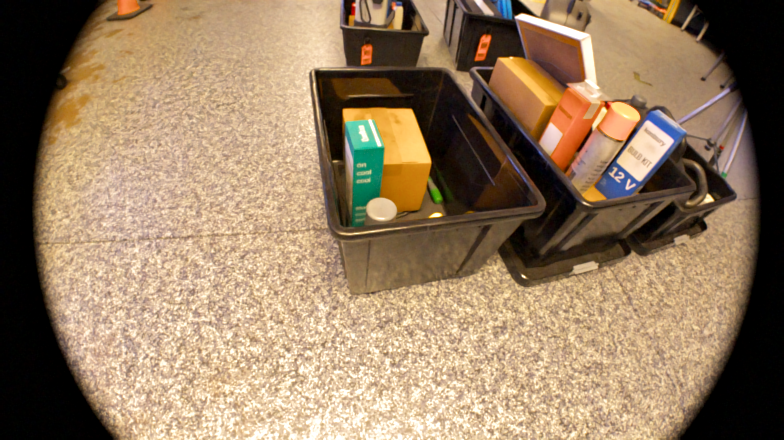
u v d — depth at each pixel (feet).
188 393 1.885
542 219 2.416
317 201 3.097
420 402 2.053
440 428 1.958
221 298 2.345
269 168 3.316
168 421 1.750
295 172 3.323
